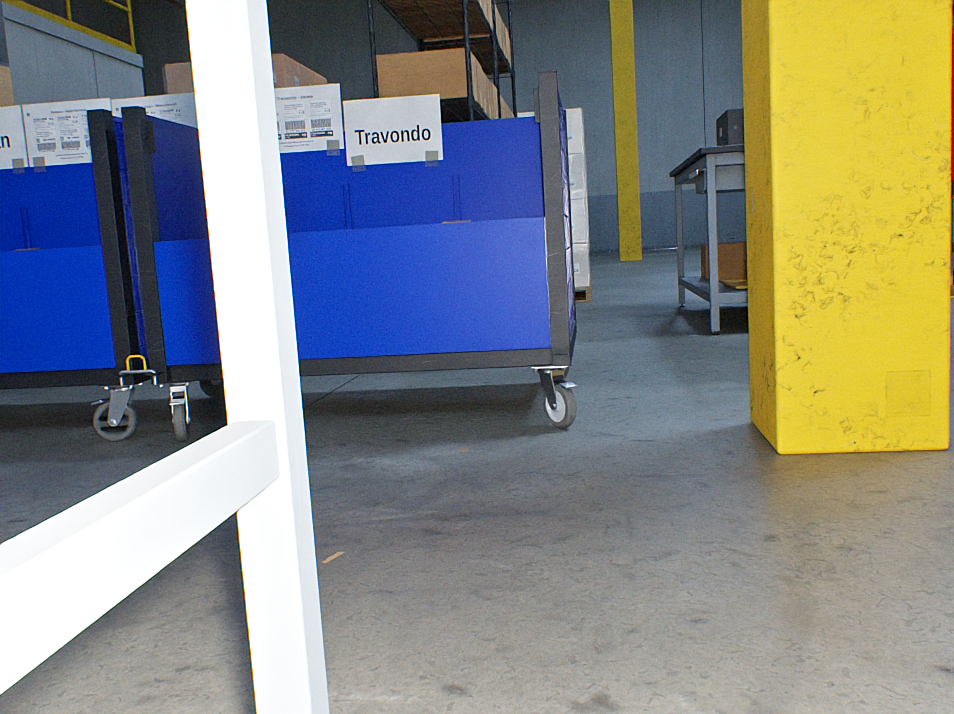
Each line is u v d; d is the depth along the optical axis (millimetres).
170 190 2746
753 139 2198
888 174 1958
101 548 289
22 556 259
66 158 3412
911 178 1953
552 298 2449
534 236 2433
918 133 1939
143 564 314
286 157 3308
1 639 239
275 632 464
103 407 2682
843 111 1952
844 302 2006
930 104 1928
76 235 3450
